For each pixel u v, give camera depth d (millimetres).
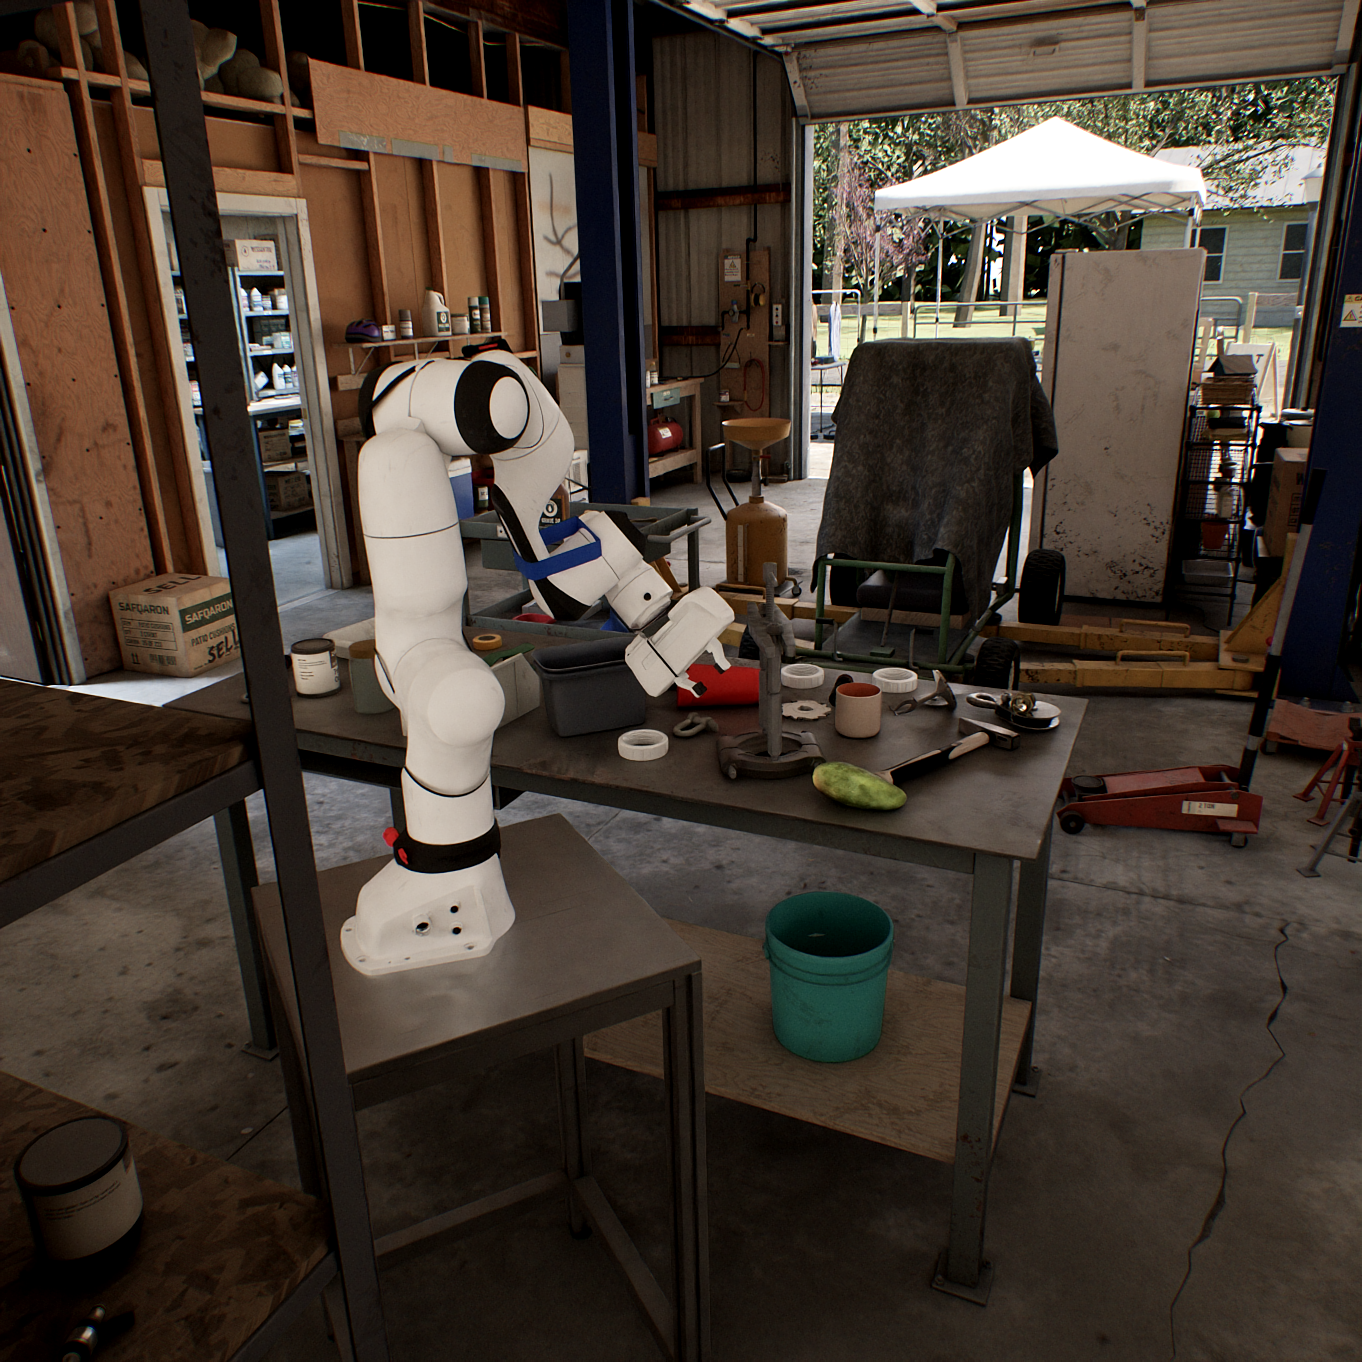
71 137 4709
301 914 801
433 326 6795
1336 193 7394
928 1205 2052
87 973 2849
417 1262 1966
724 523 8025
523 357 7984
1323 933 2852
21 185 4539
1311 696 4369
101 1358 787
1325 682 4332
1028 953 2240
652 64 9356
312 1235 885
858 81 8358
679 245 9718
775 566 1774
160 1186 939
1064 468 5621
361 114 6230
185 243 647
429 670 1278
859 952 2240
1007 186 10513
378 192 6571
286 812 775
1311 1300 1839
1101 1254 1938
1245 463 5646
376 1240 1839
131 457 5148
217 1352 789
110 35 4853
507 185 7719
